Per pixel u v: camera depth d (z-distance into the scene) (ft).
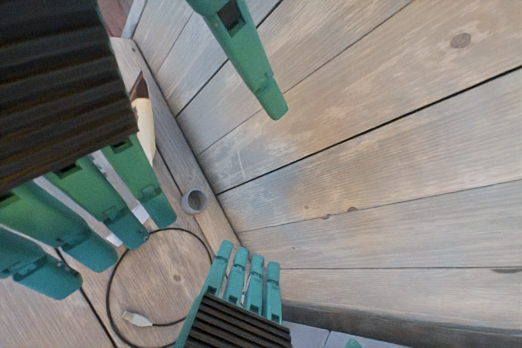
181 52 1.307
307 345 1.169
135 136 0.308
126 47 1.447
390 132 0.828
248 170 1.338
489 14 0.586
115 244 1.010
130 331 1.052
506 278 0.777
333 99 0.904
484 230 0.764
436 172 0.788
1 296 0.816
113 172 1.192
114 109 0.203
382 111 0.817
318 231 1.194
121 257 1.101
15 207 0.252
